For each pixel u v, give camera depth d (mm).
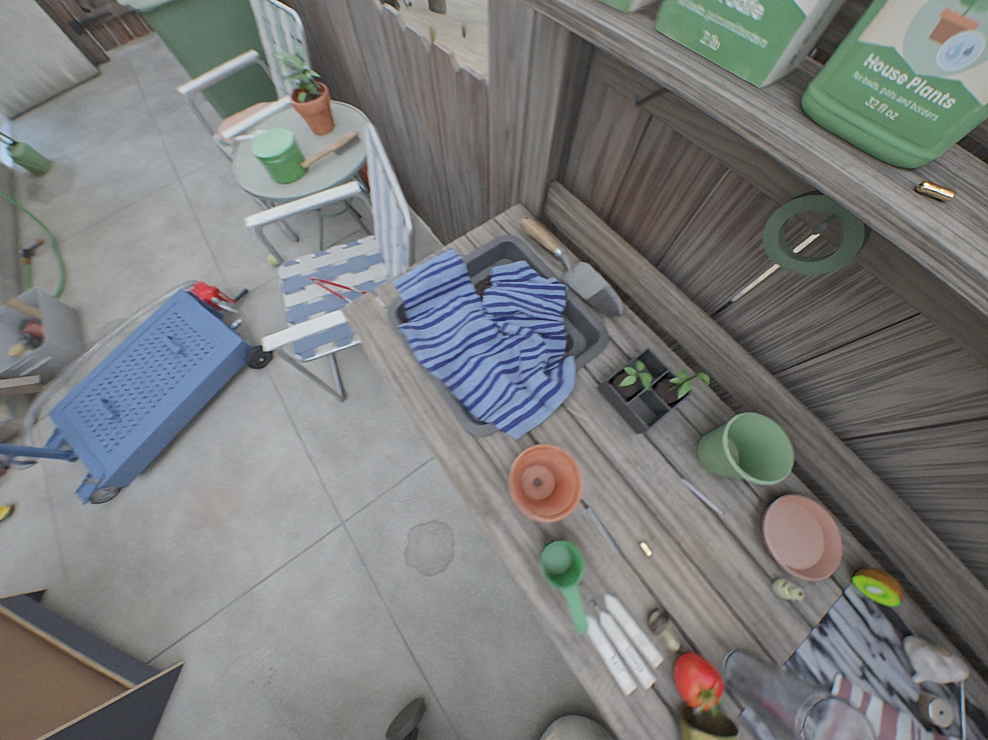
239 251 1872
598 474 565
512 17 592
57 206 2098
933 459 421
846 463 478
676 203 544
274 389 1556
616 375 625
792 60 243
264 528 1336
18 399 1508
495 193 1024
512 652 1160
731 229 491
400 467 1408
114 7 2577
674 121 417
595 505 547
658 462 568
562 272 716
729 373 578
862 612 473
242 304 1738
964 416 369
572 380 606
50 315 1567
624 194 622
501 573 1253
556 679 1126
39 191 2168
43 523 1361
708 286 582
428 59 892
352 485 1388
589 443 584
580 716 1023
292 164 1138
